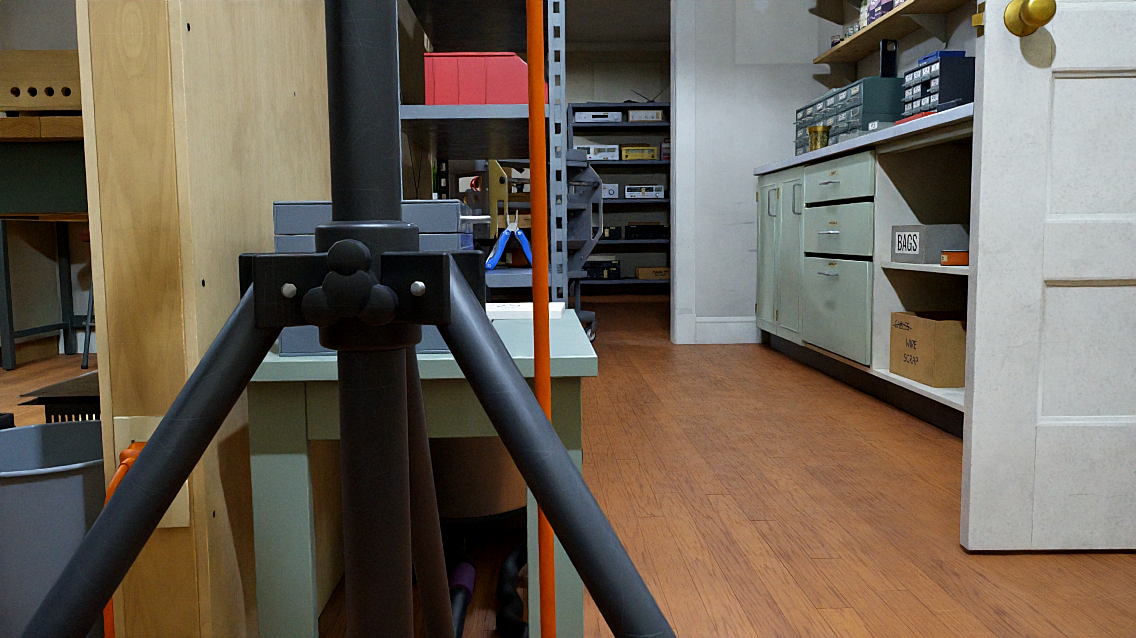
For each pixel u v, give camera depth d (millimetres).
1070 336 1514
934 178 2856
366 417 397
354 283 360
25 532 930
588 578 352
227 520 935
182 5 834
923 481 2007
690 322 4525
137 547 356
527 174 8513
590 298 7871
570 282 4736
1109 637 1231
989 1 1451
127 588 879
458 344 372
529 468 361
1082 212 1494
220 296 923
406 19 2308
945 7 3212
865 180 2895
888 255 2876
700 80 4435
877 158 2845
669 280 8171
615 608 347
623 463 2196
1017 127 1470
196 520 875
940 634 1247
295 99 1224
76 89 1239
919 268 2586
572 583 926
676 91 4419
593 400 3034
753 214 4505
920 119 2431
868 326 2908
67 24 4336
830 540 1631
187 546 876
